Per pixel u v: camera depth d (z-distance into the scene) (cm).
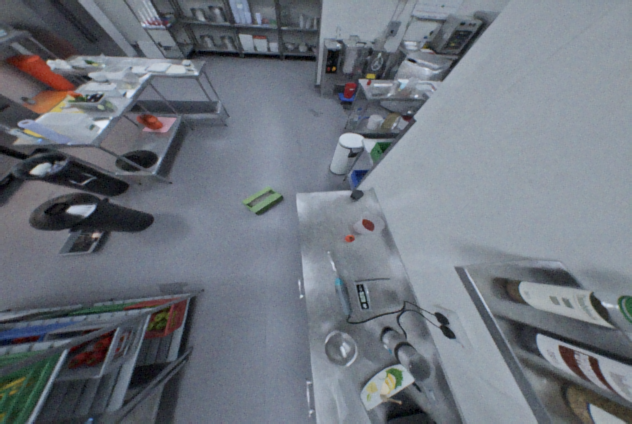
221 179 218.8
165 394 116.7
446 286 62.0
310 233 98.6
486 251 47.3
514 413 44.4
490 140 43.8
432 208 65.0
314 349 71.0
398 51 308.7
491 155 43.9
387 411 62.9
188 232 178.6
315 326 75.2
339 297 77.4
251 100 324.6
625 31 25.2
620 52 25.7
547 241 35.4
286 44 420.3
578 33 29.2
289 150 257.1
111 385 85.1
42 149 224.7
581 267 31.3
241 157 242.2
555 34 31.7
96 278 150.5
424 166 67.0
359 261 91.9
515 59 37.5
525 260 37.2
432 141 62.0
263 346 133.8
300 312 147.6
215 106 257.1
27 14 217.4
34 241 163.3
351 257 92.7
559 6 30.9
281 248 176.4
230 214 193.1
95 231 165.8
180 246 170.3
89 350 90.4
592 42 28.0
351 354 67.6
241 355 130.1
